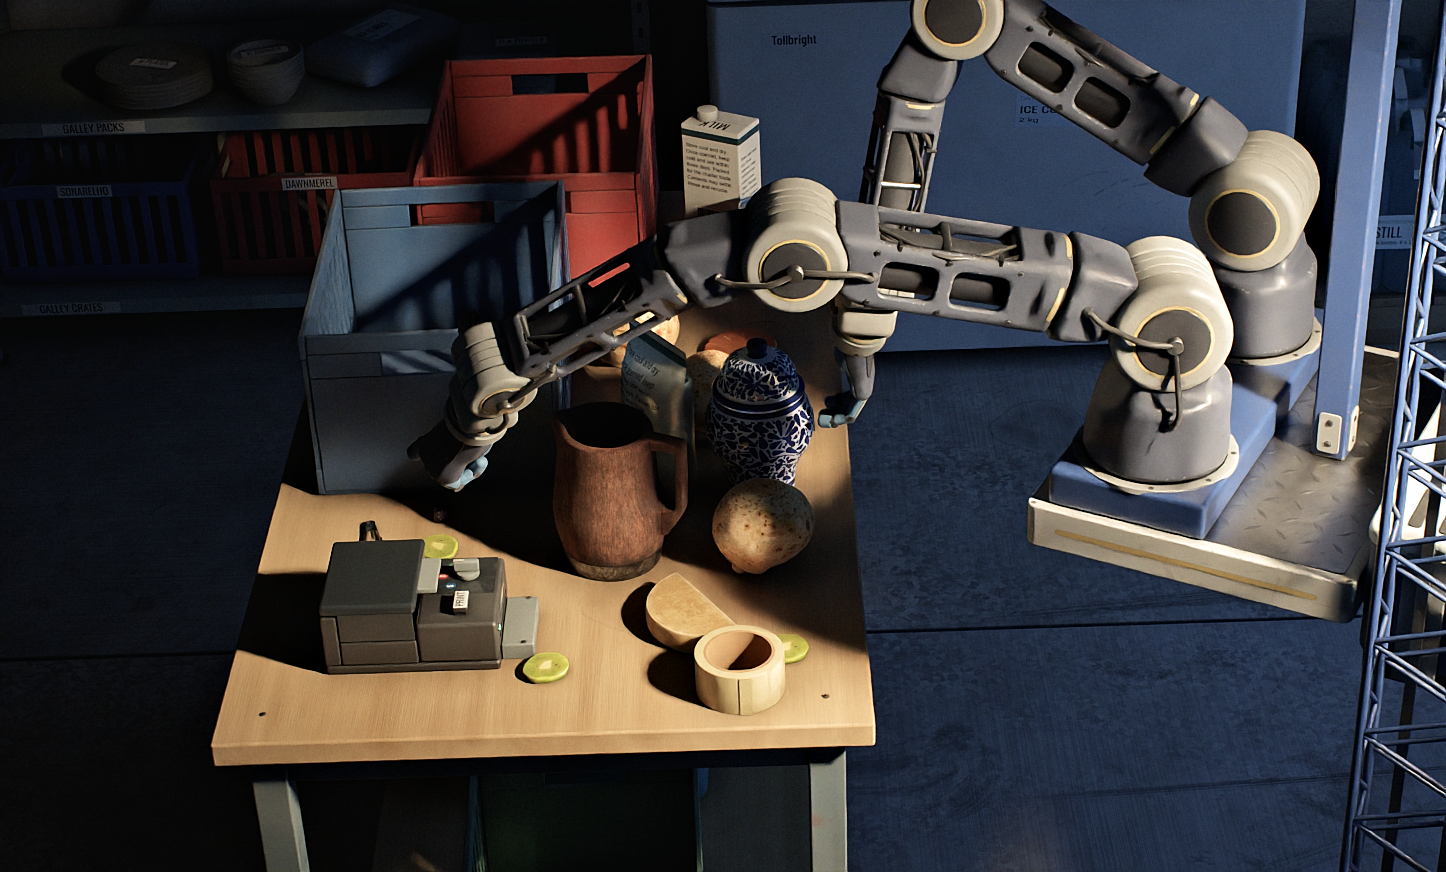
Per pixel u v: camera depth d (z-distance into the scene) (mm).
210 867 3789
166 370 5109
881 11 4600
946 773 3912
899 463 4696
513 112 3673
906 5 4594
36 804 3934
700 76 5380
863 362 2846
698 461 3089
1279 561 2378
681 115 5426
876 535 4491
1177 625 4223
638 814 3389
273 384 5043
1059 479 2458
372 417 2996
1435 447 2221
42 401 5020
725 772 3634
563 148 3701
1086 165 4758
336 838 3836
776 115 4705
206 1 5292
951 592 4331
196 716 4112
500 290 3354
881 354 5052
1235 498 2472
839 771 2700
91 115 4901
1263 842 3745
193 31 5257
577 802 3374
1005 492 4596
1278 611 4246
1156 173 2588
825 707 2657
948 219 2386
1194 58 4648
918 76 2631
